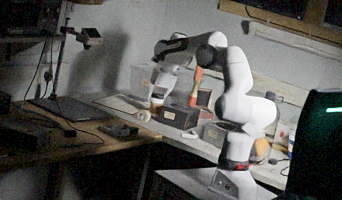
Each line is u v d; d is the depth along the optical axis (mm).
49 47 3726
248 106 3067
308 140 1751
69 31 3603
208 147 3557
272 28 3977
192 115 3869
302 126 1737
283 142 3764
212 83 4275
